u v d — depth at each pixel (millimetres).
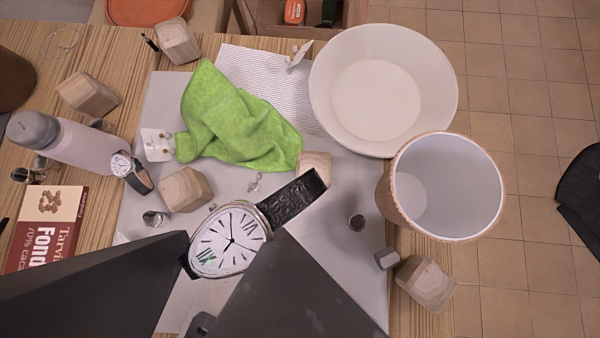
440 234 217
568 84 1172
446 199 275
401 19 1273
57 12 904
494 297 965
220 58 366
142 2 714
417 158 275
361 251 302
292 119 341
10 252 297
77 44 377
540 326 939
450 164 256
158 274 87
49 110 352
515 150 1101
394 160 215
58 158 257
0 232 307
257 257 63
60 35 381
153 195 321
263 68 361
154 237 92
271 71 359
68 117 349
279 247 73
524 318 946
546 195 1053
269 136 332
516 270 986
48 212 308
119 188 324
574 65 1195
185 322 269
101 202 320
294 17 738
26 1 809
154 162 331
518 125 1128
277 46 371
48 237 301
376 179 323
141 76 362
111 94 339
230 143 292
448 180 270
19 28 385
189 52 347
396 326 283
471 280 980
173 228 311
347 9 566
